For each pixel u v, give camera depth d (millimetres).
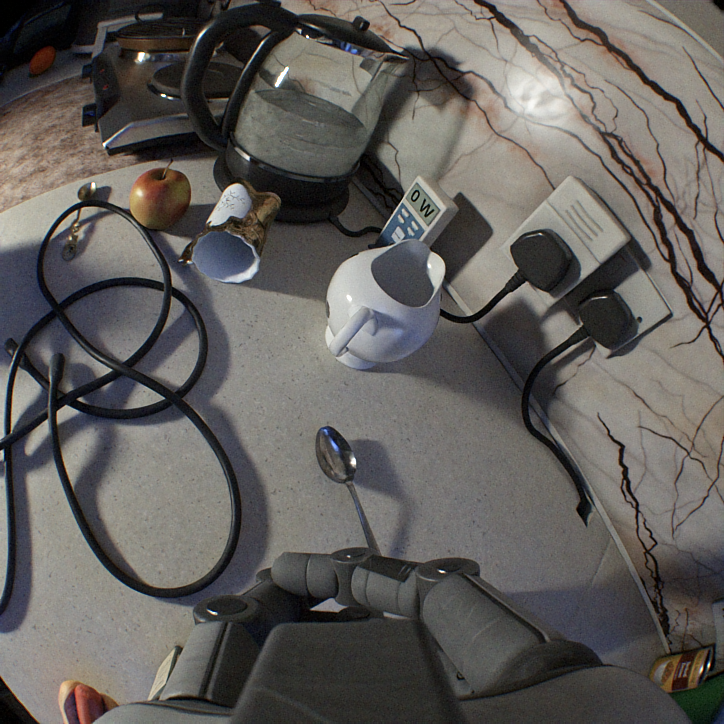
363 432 287
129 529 176
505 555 288
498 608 58
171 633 155
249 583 196
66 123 286
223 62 414
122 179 291
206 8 510
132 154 315
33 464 157
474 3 228
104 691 105
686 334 244
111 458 190
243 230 255
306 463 254
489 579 270
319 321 320
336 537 237
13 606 98
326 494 250
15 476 145
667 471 294
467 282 406
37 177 237
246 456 237
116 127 262
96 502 172
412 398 326
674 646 303
